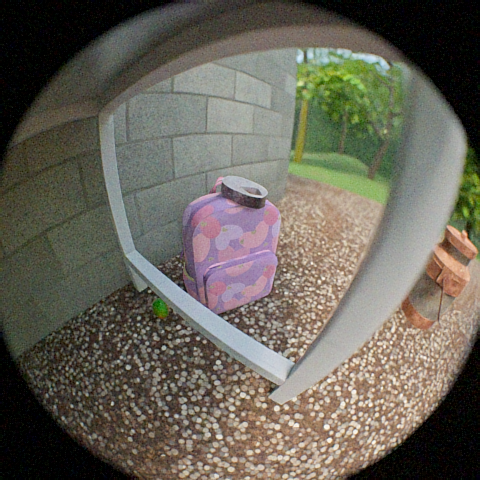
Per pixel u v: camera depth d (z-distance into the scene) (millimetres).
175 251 978
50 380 296
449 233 432
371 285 136
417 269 102
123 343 540
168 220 862
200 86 635
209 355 556
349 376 470
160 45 133
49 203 381
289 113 1291
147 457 223
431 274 511
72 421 215
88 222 540
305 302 765
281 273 916
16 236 289
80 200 483
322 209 1670
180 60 144
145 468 185
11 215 254
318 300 773
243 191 511
